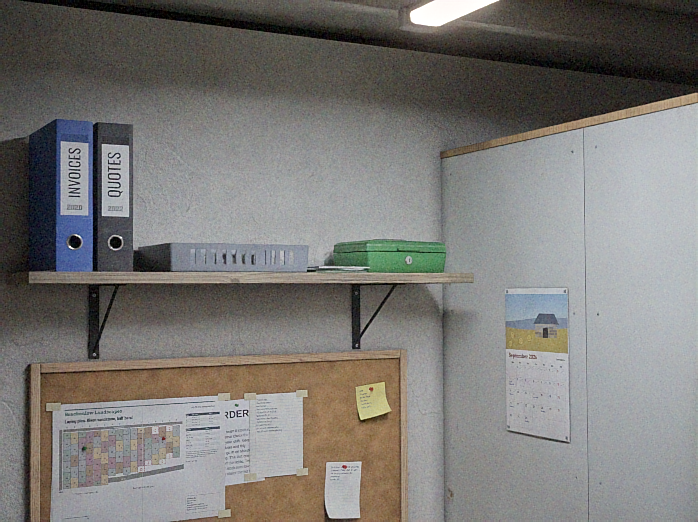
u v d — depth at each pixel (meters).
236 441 2.506
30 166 2.277
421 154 2.809
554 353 2.388
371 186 2.730
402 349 2.744
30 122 2.308
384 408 2.693
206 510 2.463
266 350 2.570
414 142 2.799
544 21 2.425
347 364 2.662
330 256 2.664
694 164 2.017
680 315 2.046
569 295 2.348
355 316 2.689
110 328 2.382
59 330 2.326
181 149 2.478
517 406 2.513
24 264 2.293
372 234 2.727
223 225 2.524
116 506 2.358
